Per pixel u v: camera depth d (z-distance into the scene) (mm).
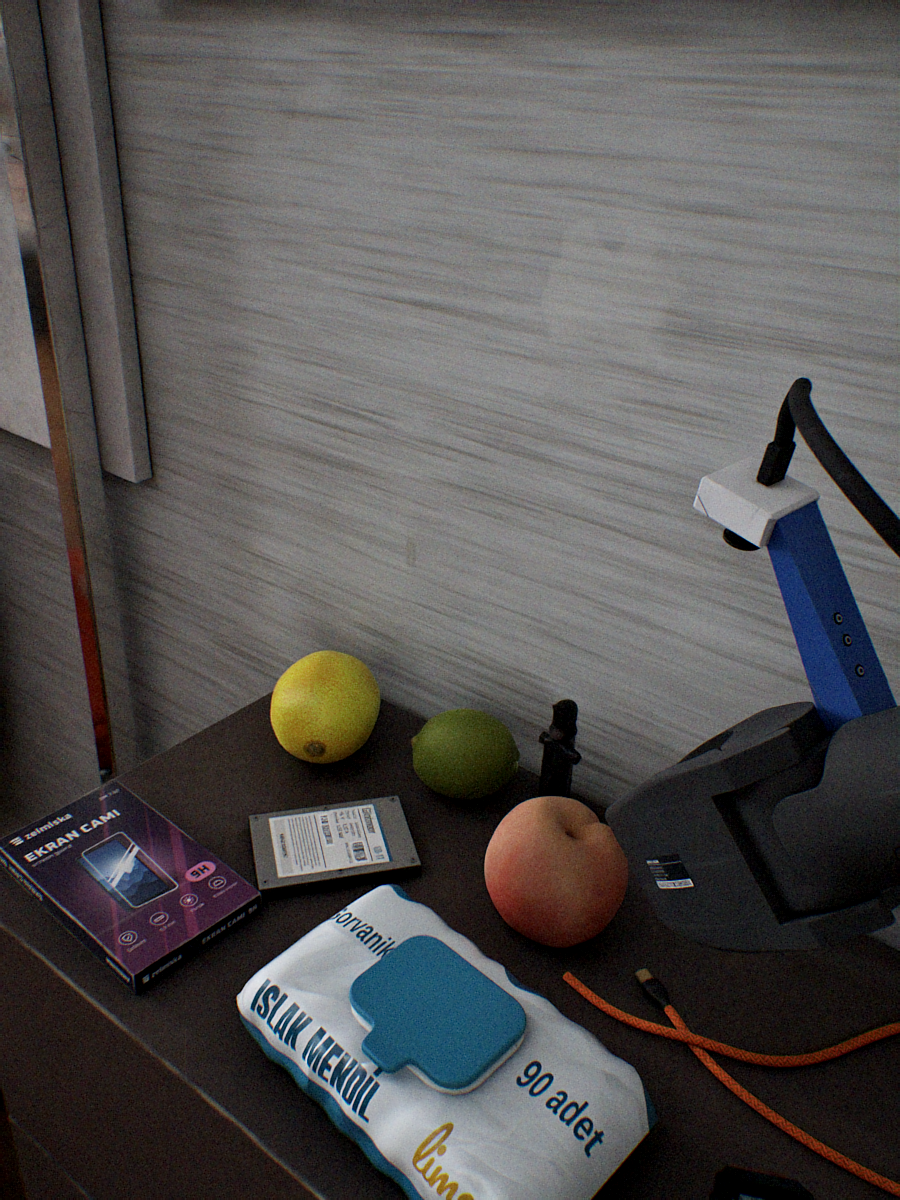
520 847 578
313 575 834
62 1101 660
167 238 799
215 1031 547
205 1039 543
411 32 607
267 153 707
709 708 645
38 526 1077
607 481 632
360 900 559
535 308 620
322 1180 480
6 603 1183
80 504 923
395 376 707
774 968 599
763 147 510
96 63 764
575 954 602
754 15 493
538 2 554
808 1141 502
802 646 432
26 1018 648
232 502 865
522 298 623
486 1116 453
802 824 406
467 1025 479
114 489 967
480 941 608
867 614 561
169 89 742
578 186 576
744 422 565
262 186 720
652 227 558
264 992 511
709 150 526
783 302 530
